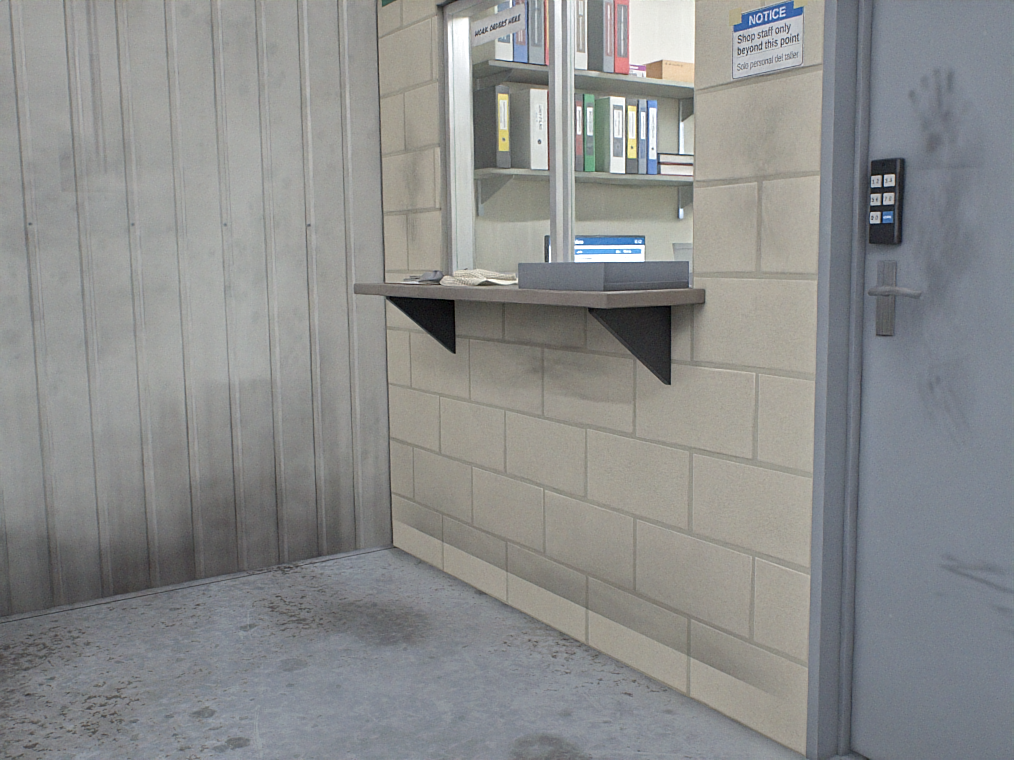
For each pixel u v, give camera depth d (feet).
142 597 10.709
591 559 9.065
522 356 9.745
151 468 10.889
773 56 6.850
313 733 7.587
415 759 7.172
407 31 11.152
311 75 11.454
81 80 10.117
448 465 11.160
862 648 7.013
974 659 6.297
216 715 7.908
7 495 10.102
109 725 7.762
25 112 9.889
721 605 7.710
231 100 10.975
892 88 6.464
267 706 8.056
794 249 6.838
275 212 11.372
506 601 10.360
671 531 8.128
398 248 11.758
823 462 6.772
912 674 6.687
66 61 10.023
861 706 7.059
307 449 11.865
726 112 7.264
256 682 8.516
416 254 11.388
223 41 10.866
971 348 6.149
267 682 8.513
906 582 6.670
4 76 9.731
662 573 8.260
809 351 6.804
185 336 10.971
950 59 6.114
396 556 12.055
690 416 7.829
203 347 11.063
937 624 6.499
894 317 6.587
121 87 10.358
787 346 6.961
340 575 11.362
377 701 8.120
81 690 8.403
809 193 6.694
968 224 6.101
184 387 10.994
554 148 9.229
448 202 10.884
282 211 11.417
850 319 6.762
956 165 6.136
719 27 7.253
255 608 10.324
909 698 6.722
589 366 8.863
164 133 10.615
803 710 7.099
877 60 6.541
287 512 11.800
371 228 12.053
